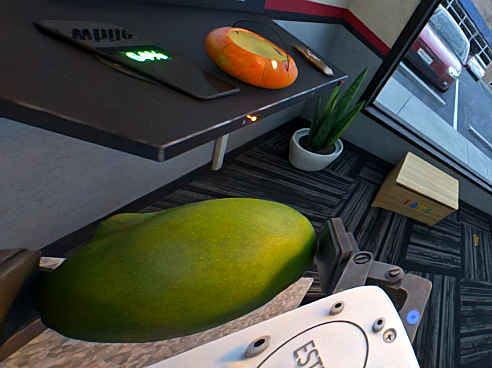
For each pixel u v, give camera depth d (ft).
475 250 6.366
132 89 0.845
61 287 0.176
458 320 4.336
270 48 1.342
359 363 0.173
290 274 0.299
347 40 3.170
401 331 0.219
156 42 1.007
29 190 1.236
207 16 1.303
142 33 0.984
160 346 0.633
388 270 0.335
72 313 0.176
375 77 3.606
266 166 3.231
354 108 3.460
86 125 0.709
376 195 4.575
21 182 1.181
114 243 0.197
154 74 0.902
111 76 0.820
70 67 0.753
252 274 0.251
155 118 0.847
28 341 0.507
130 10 1.001
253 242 0.256
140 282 0.194
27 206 1.280
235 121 1.089
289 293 0.924
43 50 0.728
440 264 4.879
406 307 0.291
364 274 0.293
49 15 0.788
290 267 0.296
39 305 0.177
